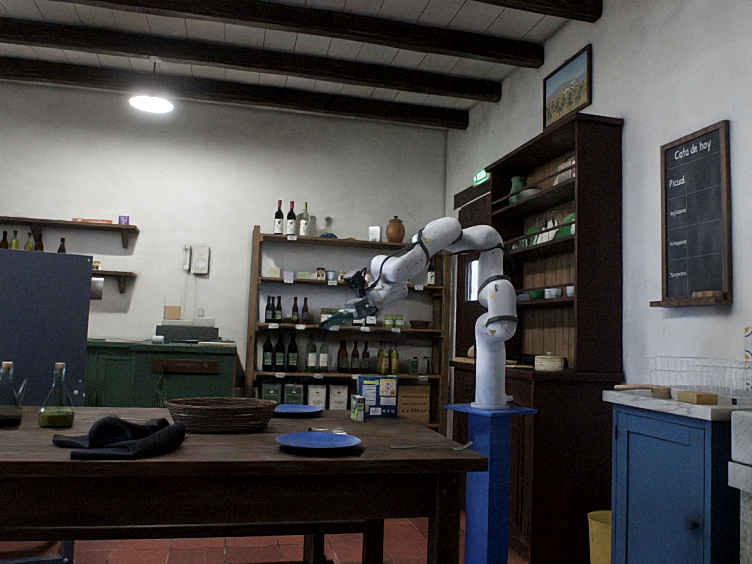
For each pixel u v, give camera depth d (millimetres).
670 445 1803
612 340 2877
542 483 2740
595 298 2872
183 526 1752
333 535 3064
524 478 2798
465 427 3536
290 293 5097
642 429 1921
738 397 1703
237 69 4045
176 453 1284
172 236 4911
